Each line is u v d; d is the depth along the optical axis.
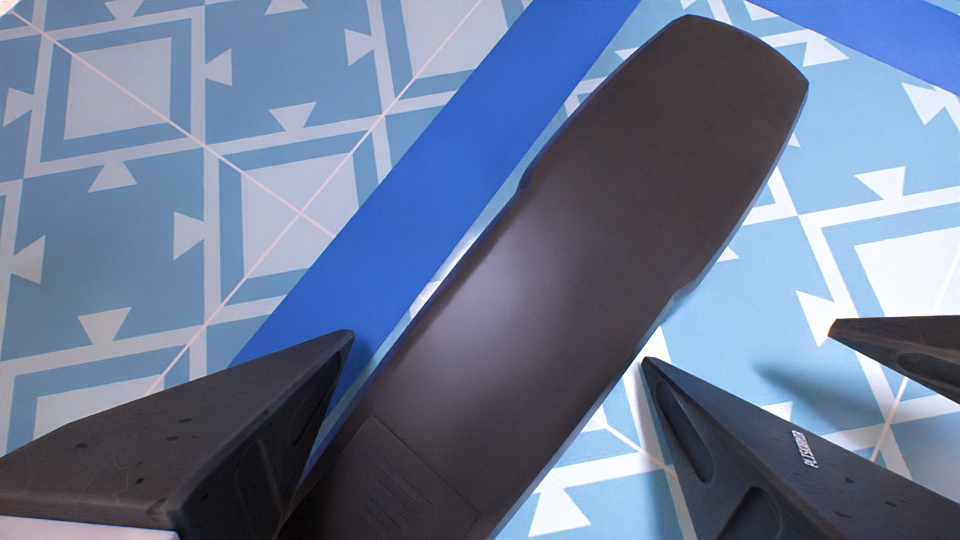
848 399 0.106
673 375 0.090
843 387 0.107
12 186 0.130
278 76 0.138
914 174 0.122
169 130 0.134
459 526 0.078
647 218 0.093
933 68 0.131
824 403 0.106
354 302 0.116
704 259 0.091
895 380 0.107
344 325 0.115
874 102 0.129
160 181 0.129
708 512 0.069
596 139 0.099
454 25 0.142
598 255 0.091
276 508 0.068
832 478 0.056
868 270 0.115
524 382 0.084
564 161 0.097
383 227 0.122
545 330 0.087
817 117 0.128
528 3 0.143
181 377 0.113
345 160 0.129
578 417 0.084
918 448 0.103
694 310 0.113
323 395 0.085
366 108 0.134
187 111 0.135
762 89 0.101
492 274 0.091
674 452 0.082
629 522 0.100
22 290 0.121
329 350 0.087
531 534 0.100
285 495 0.069
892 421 0.105
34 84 0.140
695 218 0.093
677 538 0.099
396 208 0.124
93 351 0.115
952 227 0.117
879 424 0.104
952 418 0.104
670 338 0.112
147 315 0.118
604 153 0.098
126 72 0.140
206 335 0.116
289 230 0.123
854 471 0.058
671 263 0.090
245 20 0.145
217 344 0.115
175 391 0.064
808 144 0.126
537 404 0.083
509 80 0.135
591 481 0.103
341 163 0.129
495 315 0.088
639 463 0.104
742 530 0.061
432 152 0.128
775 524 0.055
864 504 0.051
